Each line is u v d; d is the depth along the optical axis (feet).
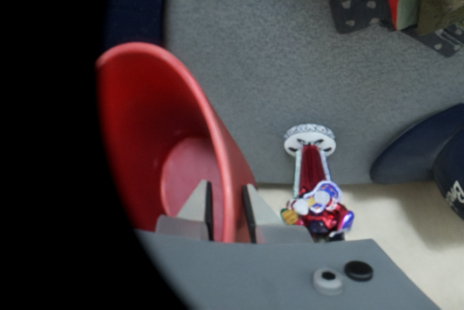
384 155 1.045
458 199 1.004
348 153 1.085
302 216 0.722
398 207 1.427
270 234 0.214
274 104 0.805
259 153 0.947
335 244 0.207
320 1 0.630
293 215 0.679
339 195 0.780
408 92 0.930
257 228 0.218
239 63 0.667
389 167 1.086
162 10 0.462
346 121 0.948
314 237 0.694
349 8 0.642
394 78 0.870
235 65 0.666
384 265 0.196
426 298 0.167
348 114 0.927
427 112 1.030
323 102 0.858
